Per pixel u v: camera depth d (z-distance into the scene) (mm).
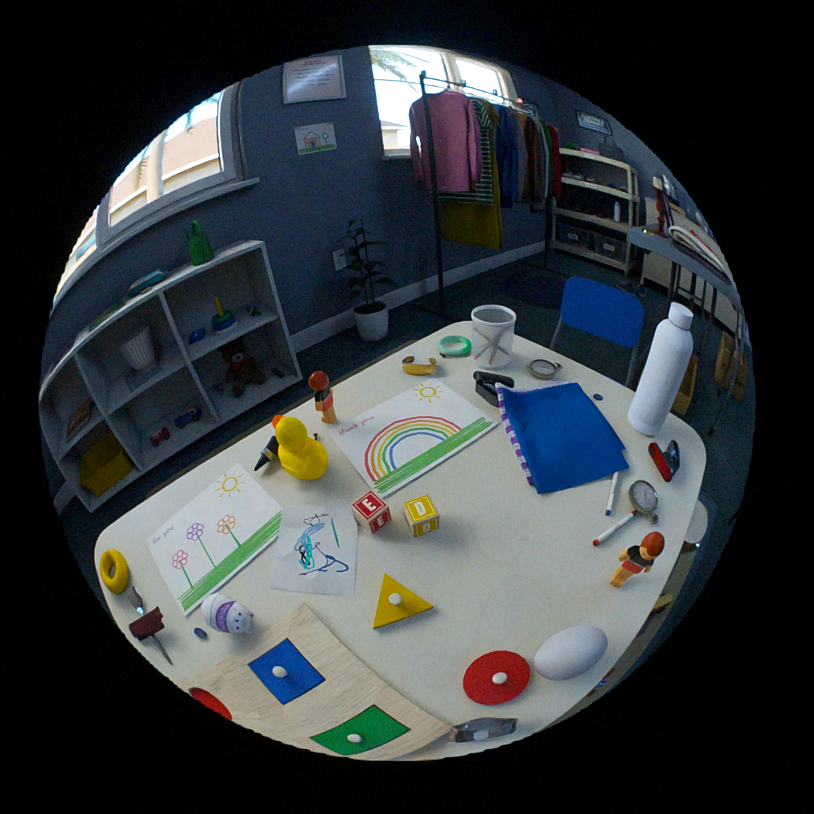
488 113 1159
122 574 299
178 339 1044
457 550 357
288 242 1465
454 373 615
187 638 263
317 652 263
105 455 1157
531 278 2365
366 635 288
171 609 293
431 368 613
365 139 1389
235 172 1130
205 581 332
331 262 1679
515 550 346
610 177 2250
